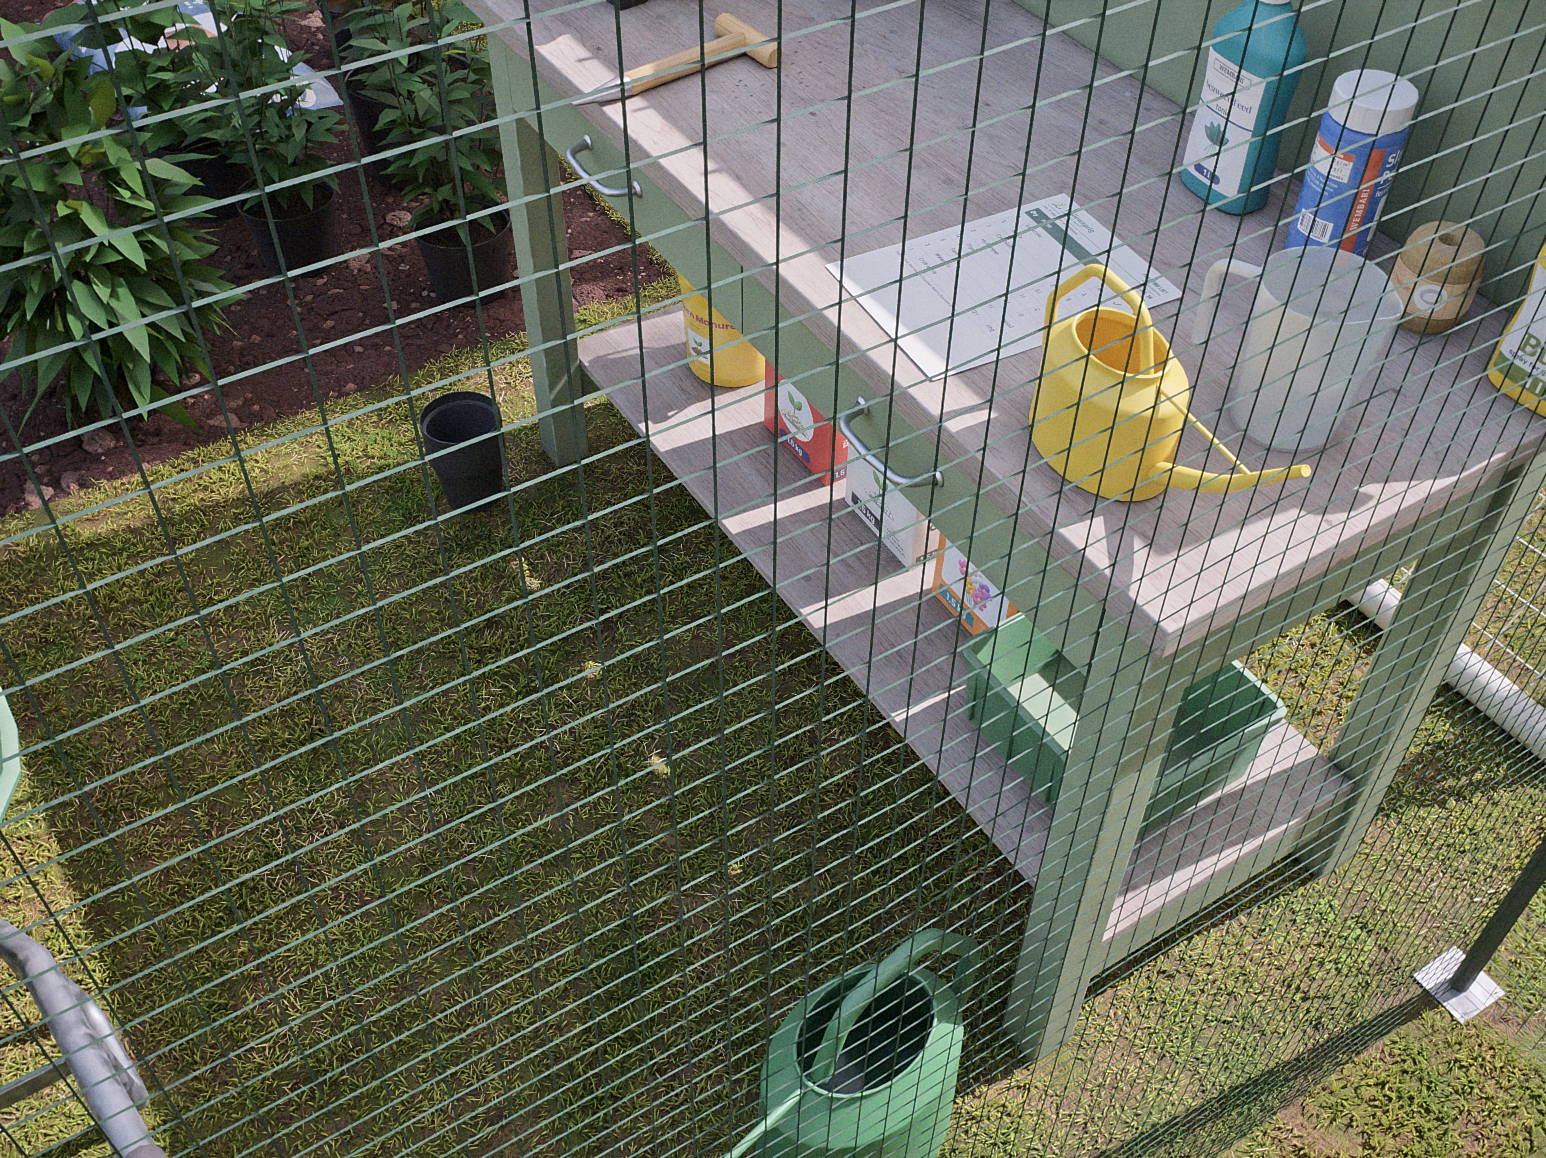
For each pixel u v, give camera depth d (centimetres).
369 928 198.6
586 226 311.2
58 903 200.5
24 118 222.6
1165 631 121.8
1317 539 128.8
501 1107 182.0
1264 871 204.6
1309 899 202.1
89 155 235.3
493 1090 183.3
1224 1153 178.6
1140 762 143.6
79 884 203.0
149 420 268.3
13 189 231.6
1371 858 206.4
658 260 302.7
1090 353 59.2
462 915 199.7
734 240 160.9
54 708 223.5
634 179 184.6
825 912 200.1
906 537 211.9
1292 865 205.8
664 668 56.6
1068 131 174.4
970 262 156.3
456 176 38.7
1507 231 147.5
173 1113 181.3
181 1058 186.1
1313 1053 187.3
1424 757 218.0
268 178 284.5
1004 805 187.4
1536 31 137.0
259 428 266.6
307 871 204.6
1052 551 131.4
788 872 204.3
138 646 232.0
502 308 292.9
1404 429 138.7
